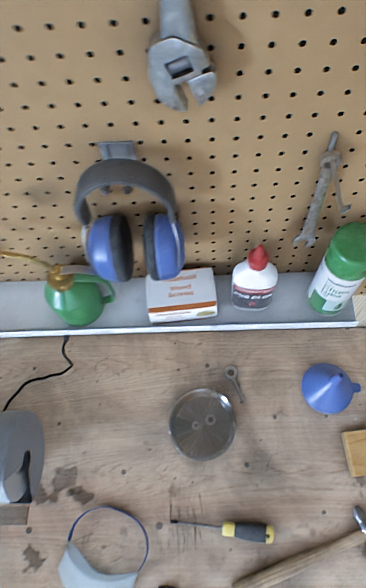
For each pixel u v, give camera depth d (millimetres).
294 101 409
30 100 403
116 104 409
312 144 461
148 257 531
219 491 926
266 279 610
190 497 924
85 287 649
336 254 551
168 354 1048
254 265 576
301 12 331
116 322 712
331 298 640
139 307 720
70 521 917
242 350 1043
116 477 946
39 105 409
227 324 687
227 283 730
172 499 924
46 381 1036
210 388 1011
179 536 897
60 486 945
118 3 323
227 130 440
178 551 886
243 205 556
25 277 736
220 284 730
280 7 328
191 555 882
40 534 910
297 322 697
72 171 494
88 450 971
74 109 414
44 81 385
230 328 699
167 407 999
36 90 393
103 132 441
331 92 400
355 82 390
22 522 828
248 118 427
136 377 1029
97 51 359
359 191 535
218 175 502
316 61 370
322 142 458
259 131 442
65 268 608
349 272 561
